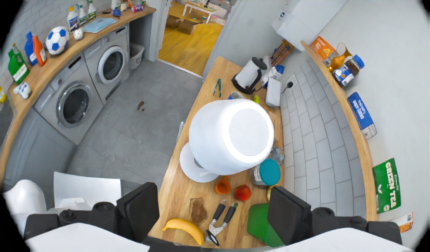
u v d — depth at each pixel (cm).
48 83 30.4
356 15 34.1
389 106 21.0
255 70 72.9
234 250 65.0
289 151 70.8
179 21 258.3
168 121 149.5
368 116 23.1
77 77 60.2
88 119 93.2
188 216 39.0
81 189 28.8
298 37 80.4
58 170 47.9
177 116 157.9
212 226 39.0
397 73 16.2
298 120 73.3
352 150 34.1
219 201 46.6
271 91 88.2
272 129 25.7
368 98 31.7
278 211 6.7
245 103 24.3
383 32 18.8
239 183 54.1
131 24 128.0
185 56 222.8
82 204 24.0
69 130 64.9
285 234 5.1
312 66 73.6
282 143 78.6
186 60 217.9
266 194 55.2
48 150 37.2
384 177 13.1
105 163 93.9
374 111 28.0
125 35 98.7
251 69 73.8
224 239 38.3
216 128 21.9
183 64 209.4
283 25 76.6
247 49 148.5
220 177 52.2
